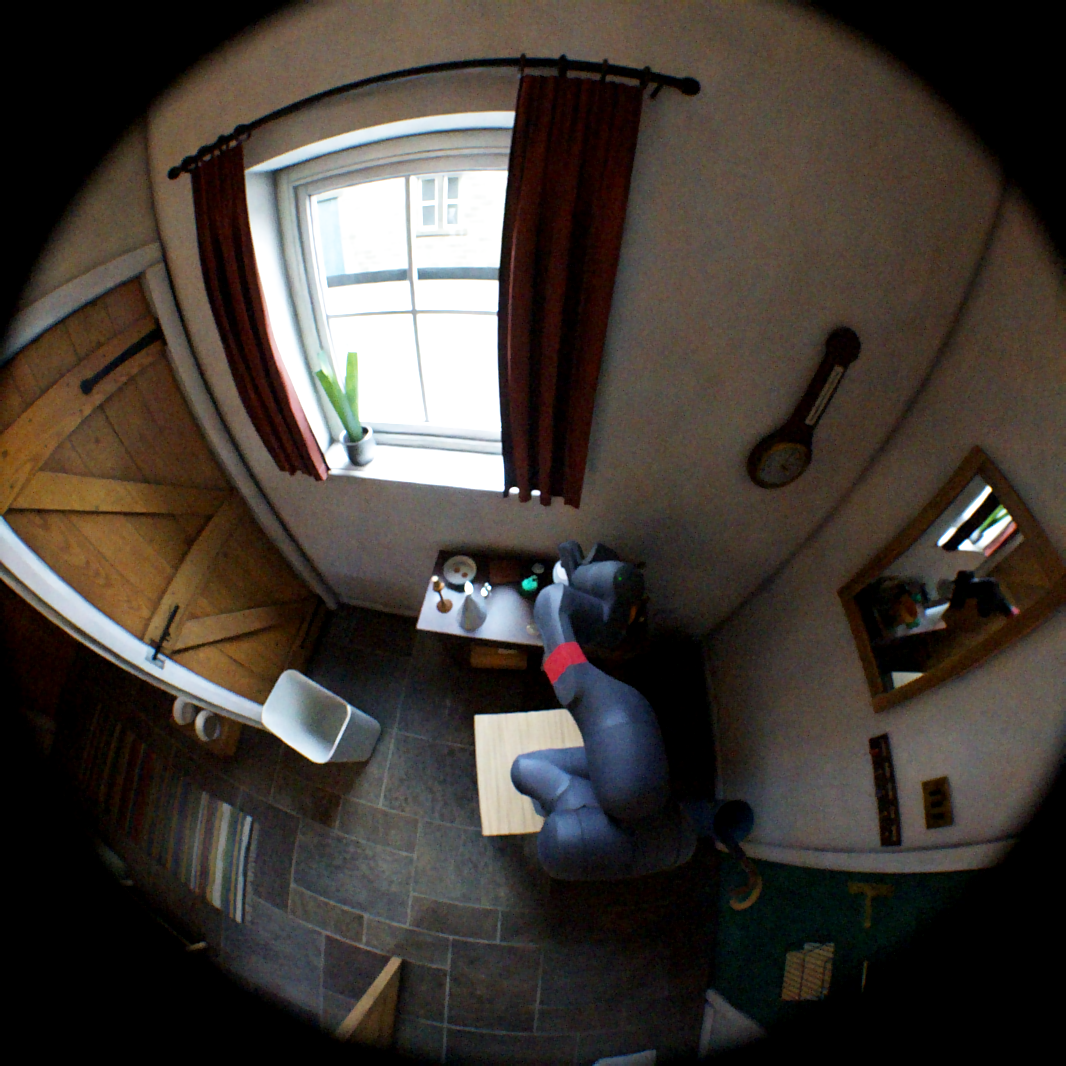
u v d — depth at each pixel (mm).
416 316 820
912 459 663
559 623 542
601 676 456
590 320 599
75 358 255
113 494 459
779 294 555
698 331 654
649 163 409
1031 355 218
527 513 1141
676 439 877
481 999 471
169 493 683
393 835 1058
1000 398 338
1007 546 328
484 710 1567
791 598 1194
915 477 652
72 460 311
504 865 1037
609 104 294
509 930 791
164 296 470
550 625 557
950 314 424
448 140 459
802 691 997
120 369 411
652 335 676
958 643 425
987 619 354
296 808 1017
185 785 826
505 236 505
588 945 743
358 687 1542
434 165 512
